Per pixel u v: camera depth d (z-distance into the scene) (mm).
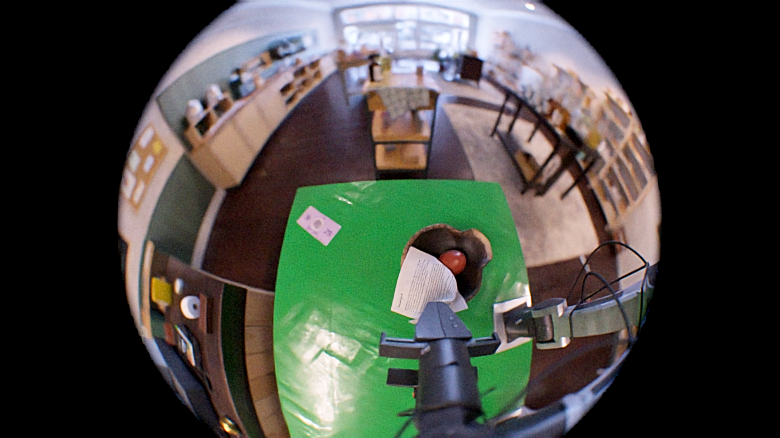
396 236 451
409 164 1387
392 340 173
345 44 4499
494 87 3186
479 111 2222
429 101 832
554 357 668
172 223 759
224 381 135
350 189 528
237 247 1300
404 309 316
